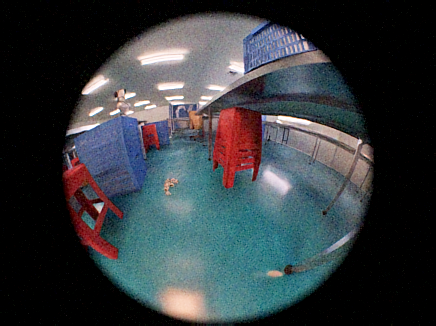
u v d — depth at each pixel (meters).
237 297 0.107
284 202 0.599
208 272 0.226
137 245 0.249
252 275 0.200
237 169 0.737
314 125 1.830
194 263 0.260
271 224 0.446
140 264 0.165
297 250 0.245
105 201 0.244
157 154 1.485
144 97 3.437
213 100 0.667
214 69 2.059
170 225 0.426
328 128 1.266
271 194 0.695
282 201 0.611
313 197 0.590
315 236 0.264
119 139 0.386
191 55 1.168
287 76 0.139
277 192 0.713
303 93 0.188
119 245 0.186
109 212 0.327
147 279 0.113
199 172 0.984
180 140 2.640
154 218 0.441
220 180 0.869
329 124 0.311
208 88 4.033
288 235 0.351
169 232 0.386
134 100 3.216
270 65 0.139
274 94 0.328
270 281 0.148
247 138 0.667
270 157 1.564
